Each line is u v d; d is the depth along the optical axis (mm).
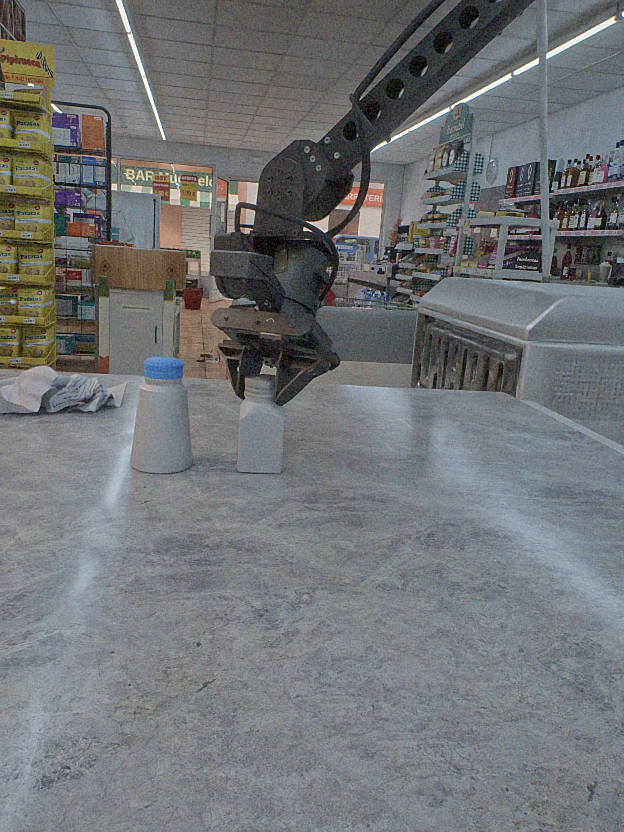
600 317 1353
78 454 725
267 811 288
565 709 369
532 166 7048
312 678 378
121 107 9069
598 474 792
